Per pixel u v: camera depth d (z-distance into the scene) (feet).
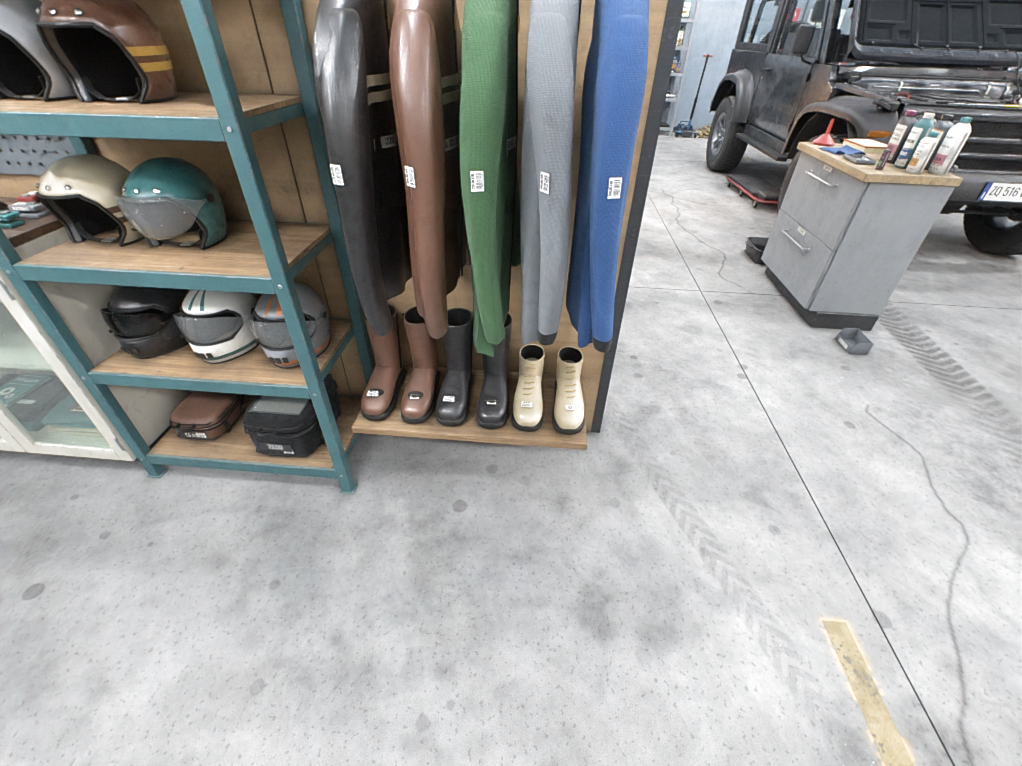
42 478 5.621
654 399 7.083
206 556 4.854
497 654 4.158
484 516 5.329
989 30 11.158
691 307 9.469
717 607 4.538
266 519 5.233
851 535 5.223
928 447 6.373
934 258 11.895
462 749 3.602
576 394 5.131
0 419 5.237
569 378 5.236
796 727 3.758
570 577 4.758
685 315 9.197
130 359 4.859
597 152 2.596
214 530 5.104
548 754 3.588
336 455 5.135
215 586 4.598
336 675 3.994
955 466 6.098
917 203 7.448
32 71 3.800
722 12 22.847
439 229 2.945
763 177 18.214
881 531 5.272
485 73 2.452
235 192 4.767
